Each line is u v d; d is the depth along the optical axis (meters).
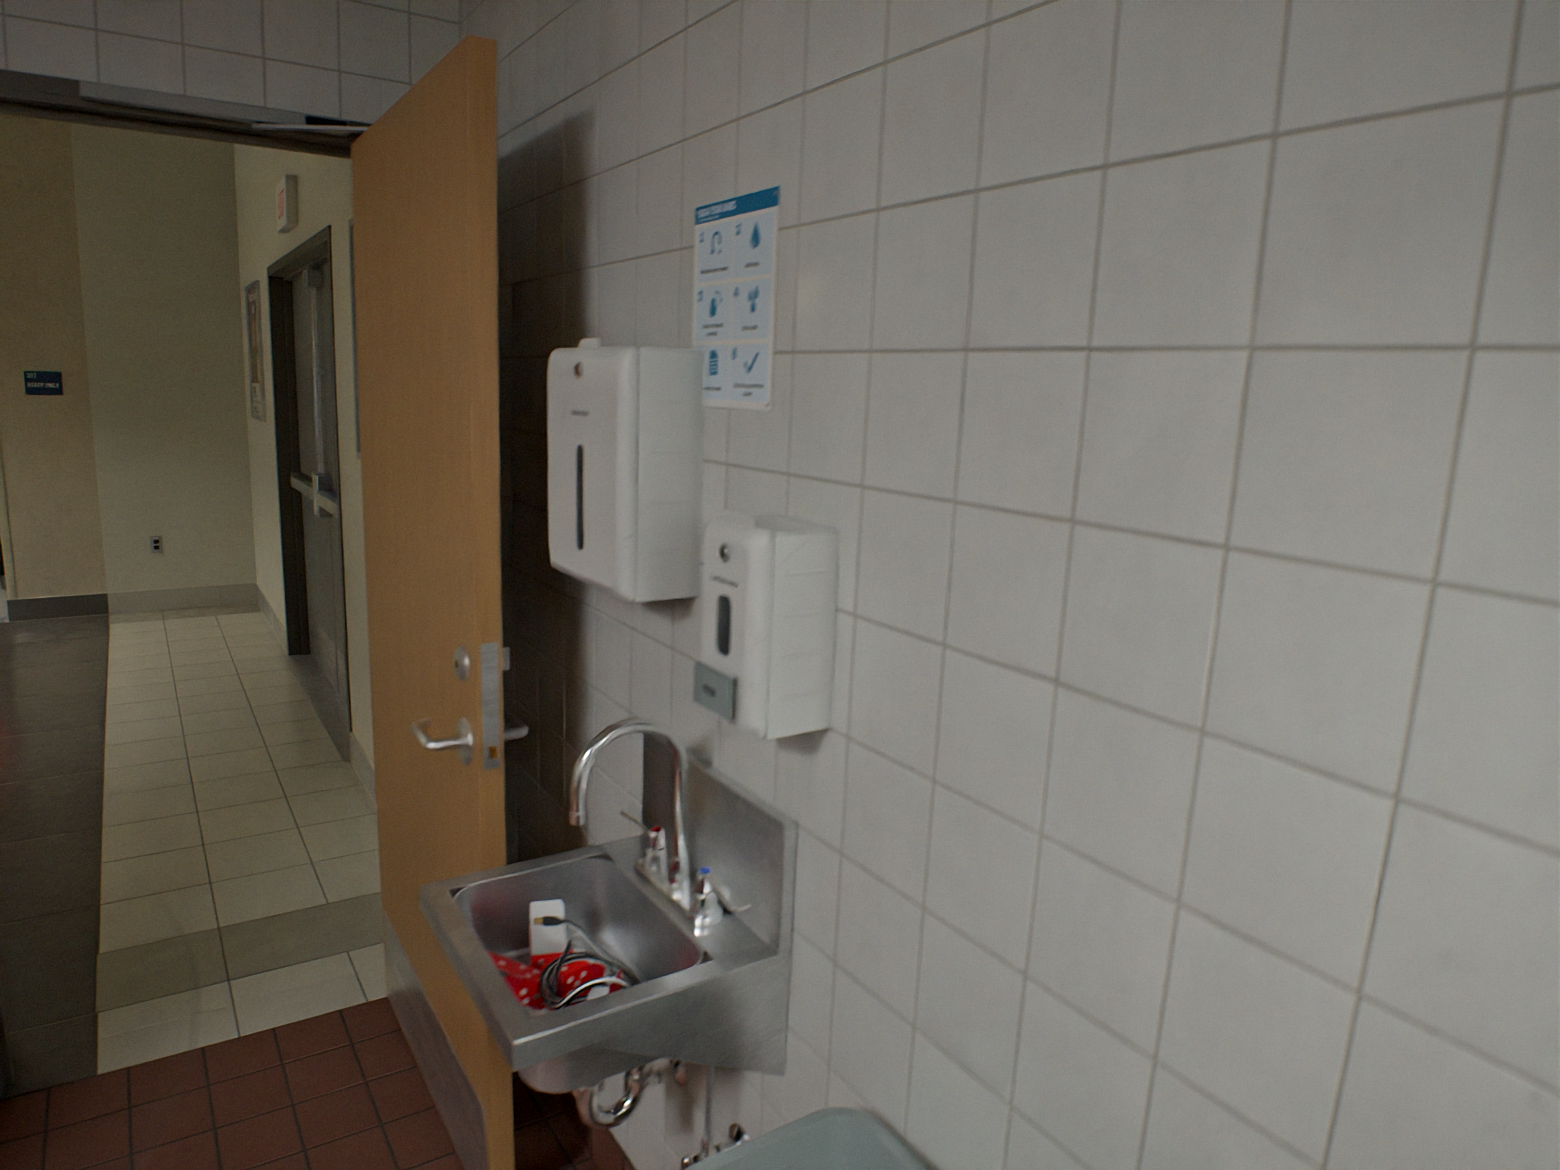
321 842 3.409
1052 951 0.944
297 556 5.537
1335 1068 0.716
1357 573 0.681
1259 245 0.721
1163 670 0.819
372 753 3.739
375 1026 2.450
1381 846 0.679
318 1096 2.197
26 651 5.489
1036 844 0.952
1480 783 0.624
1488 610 0.613
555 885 1.549
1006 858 0.987
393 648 2.137
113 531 6.334
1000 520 0.960
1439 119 0.613
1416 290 0.633
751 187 1.279
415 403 1.823
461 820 1.774
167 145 6.099
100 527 6.289
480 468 1.562
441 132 1.569
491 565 1.602
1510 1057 0.617
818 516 1.211
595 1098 1.439
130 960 2.662
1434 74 0.612
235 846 3.347
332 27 2.095
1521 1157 0.614
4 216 5.713
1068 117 0.854
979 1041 1.039
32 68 1.827
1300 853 0.730
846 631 1.181
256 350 5.843
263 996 2.544
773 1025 1.346
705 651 1.229
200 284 6.347
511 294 2.066
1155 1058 0.853
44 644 5.644
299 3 2.052
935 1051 1.101
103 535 6.306
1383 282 0.650
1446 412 0.625
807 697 1.192
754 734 1.168
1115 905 0.877
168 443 6.416
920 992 1.116
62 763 3.965
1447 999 0.648
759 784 1.376
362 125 2.159
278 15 2.035
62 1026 2.372
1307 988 0.731
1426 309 0.629
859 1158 1.163
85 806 3.587
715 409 1.398
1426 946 0.658
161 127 1.995
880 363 1.092
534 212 1.924
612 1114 1.467
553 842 2.105
